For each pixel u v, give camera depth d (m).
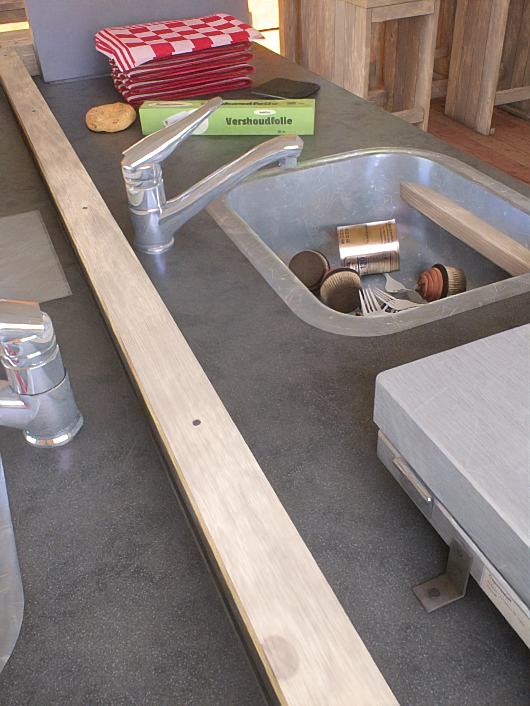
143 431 0.610
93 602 0.475
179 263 0.848
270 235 1.092
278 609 0.388
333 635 0.374
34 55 1.541
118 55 1.285
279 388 0.649
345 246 1.033
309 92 1.349
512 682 0.418
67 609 0.472
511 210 0.932
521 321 0.717
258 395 0.642
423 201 1.066
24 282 0.827
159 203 0.840
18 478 0.572
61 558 0.506
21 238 0.920
